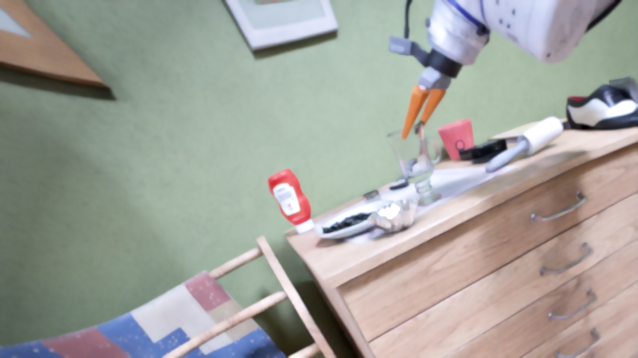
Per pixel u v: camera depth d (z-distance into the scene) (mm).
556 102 1335
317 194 1088
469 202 692
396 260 657
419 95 600
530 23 466
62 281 888
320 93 976
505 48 1162
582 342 1002
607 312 1003
